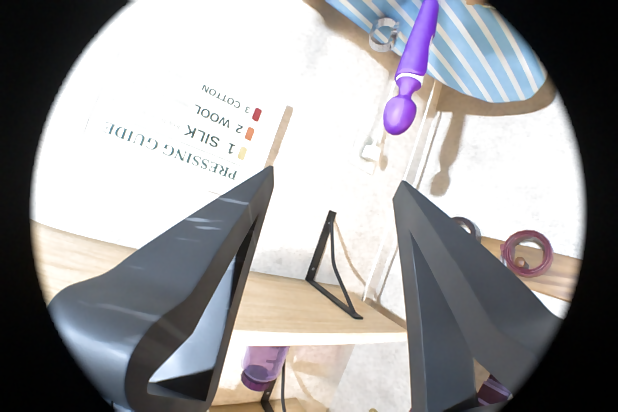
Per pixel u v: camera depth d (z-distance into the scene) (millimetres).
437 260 63
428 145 698
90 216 336
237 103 413
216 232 57
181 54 351
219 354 65
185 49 350
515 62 350
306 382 625
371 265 672
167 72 349
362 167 587
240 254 75
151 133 354
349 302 443
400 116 293
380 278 700
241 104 417
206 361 63
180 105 368
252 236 78
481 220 521
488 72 406
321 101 507
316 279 580
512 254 414
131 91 329
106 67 299
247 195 71
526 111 488
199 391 60
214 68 378
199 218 61
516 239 407
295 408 570
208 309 69
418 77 296
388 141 627
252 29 410
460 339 68
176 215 403
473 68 414
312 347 612
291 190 506
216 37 383
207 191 423
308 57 475
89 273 243
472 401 61
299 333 300
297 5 442
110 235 355
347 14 402
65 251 261
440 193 625
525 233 395
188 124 380
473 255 58
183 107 371
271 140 450
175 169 379
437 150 668
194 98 377
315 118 507
